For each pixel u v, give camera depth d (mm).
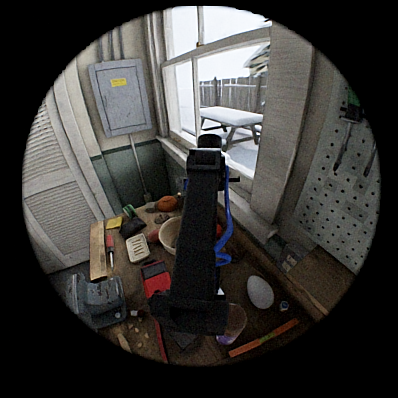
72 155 1069
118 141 1256
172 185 1576
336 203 287
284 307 437
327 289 268
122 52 948
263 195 476
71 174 1123
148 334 416
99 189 1272
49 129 919
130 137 1271
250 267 592
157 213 867
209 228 208
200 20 586
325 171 291
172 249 564
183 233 207
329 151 273
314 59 243
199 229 208
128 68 970
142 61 1059
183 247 196
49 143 957
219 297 202
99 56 888
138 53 1018
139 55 1028
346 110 219
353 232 266
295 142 334
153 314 156
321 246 341
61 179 1099
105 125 1075
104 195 1318
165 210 863
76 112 958
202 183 252
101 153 1209
